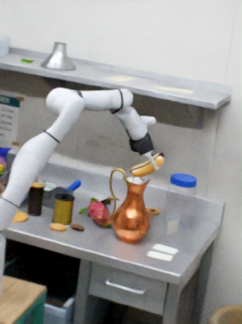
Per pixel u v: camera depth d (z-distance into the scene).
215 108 2.662
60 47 2.933
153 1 2.924
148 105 3.027
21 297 2.394
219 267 3.070
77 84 3.121
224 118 2.925
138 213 2.637
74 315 2.667
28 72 2.900
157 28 2.943
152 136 3.051
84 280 2.619
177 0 2.888
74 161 3.205
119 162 3.129
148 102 3.025
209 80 2.913
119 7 2.980
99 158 3.159
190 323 3.097
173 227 2.818
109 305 3.300
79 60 3.081
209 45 2.882
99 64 3.052
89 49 3.067
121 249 2.611
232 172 2.961
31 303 2.371
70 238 2.649
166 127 3.020
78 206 2.987
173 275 2.467
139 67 3.006
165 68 2.967
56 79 3.039
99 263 2.559
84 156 3.182
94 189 3.175
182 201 3.042
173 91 2.771
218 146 2.958
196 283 3.123
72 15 3.061
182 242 2.749
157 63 2.974
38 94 3.197
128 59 3.015
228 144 2.942
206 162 2.991
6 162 3.197
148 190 3.085
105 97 2.494
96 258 2.559
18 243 3.145
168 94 2.714
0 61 2.945
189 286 3.138
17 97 3.234
